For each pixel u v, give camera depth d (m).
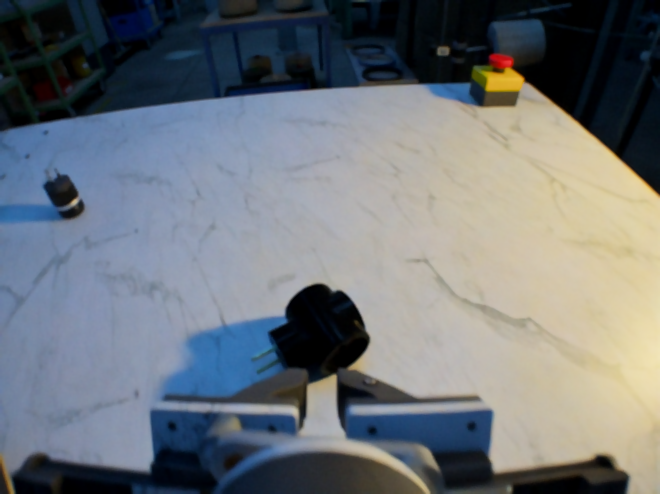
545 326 0.302
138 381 0.285
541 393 0.260
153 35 4.610
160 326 0.324
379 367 0.286
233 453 0.081
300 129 0.589
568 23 1.769
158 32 4.305
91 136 0.633
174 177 0.506
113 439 0.250
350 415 0.099
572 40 1.765
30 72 2.635
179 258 0.387
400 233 0.398
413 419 0.099
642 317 0.298
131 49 3.902
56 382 0.284
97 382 0.284
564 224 0.395
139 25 3.766
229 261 0.380
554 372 0.271
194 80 3.007
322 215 0.427
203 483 0.091
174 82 3.016
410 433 0.099
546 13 1.721
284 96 0.697
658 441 0.220
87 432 0.253
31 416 0.261
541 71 1.951
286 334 0.264
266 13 1.533
